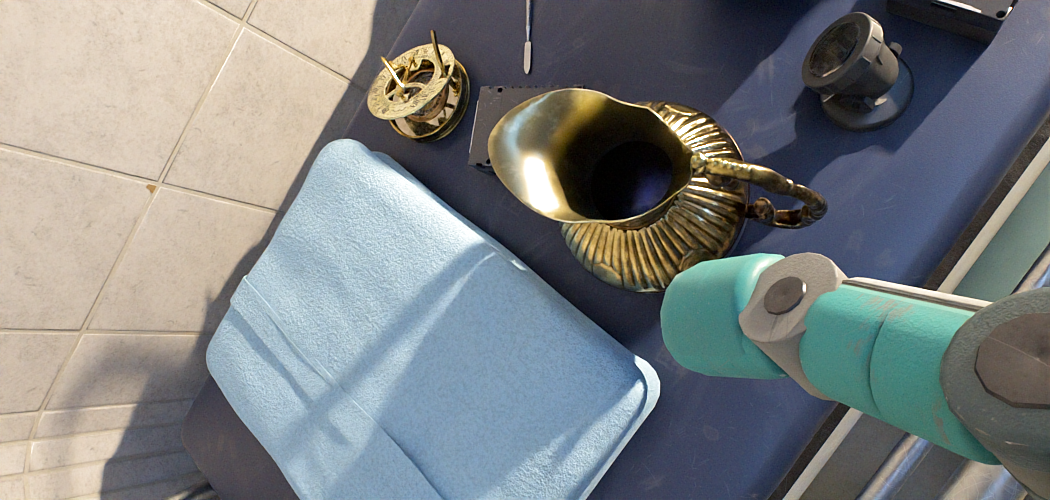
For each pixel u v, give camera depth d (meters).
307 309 0.577
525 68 0.603
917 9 0.448
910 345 0.083
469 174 0.620
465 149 0.626
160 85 0.626
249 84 0.701
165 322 0.791
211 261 0.795
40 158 0.580
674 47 0.545
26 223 0.600
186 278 0.779
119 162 0.637
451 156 0.632
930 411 0.080
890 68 0.421
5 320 0.635
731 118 0.514
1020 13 0.436
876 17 0.477
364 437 0.525
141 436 0.846
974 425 0.071
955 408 0.073
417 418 0.508
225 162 0.731
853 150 0.470
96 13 0.550
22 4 0.506
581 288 0.551
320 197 0.589
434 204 0.549
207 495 0.761
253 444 0.699
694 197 0.375
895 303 0.090
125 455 0.826
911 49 0.463
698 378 0.497
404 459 0.505
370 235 0.554
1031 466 0.068
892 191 0.455
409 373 0.515
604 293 0.541
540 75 0.599
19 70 0.529
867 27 0.406
